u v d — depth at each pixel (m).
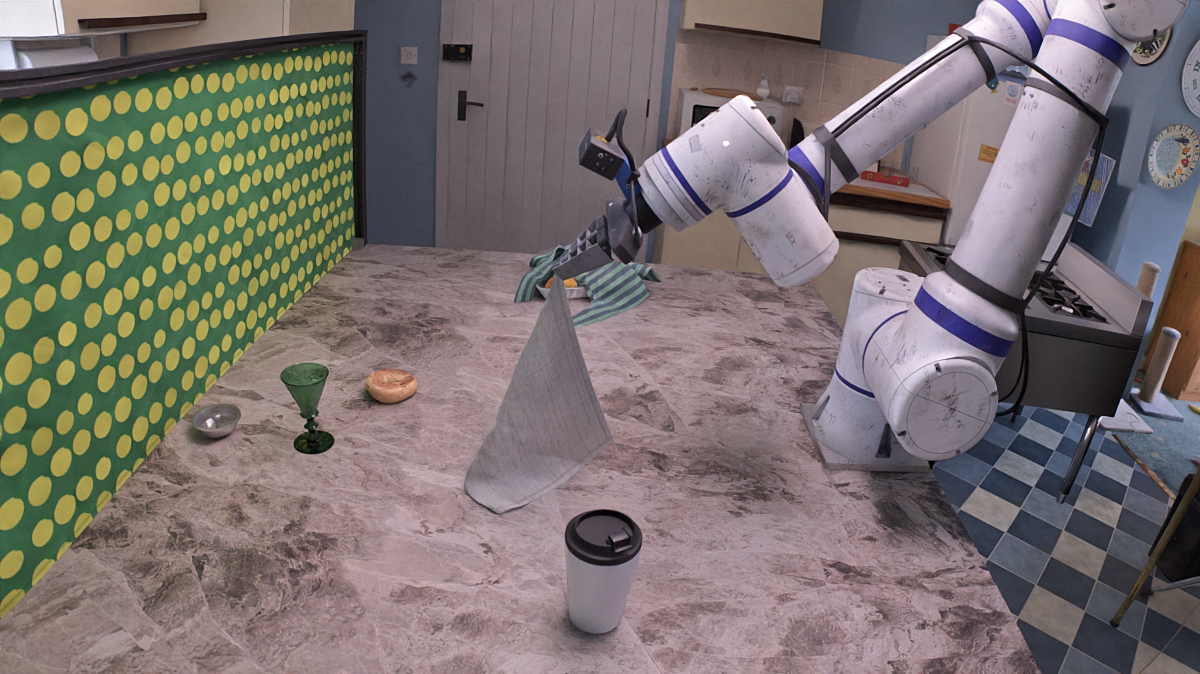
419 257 1.913
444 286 1.730
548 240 3.595
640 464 1.109
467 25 3.156
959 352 0.846
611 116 3.322
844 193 2.820
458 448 1.109
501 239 3.602
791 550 0.938
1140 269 2.892
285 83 1.369
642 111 3.306
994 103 2.596
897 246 2.882
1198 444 2.774
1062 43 0.711
